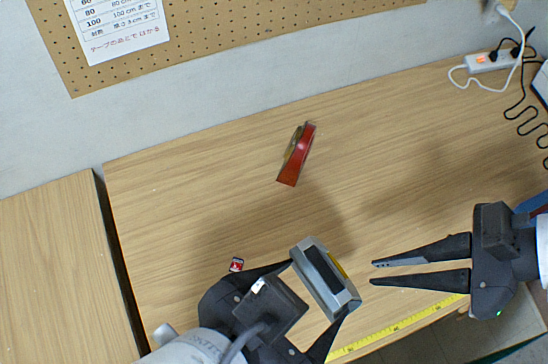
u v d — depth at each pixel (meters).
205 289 0.892
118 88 0.863
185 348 0.320
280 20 0.839
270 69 0.992
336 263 0.565
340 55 1.038
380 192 0.998
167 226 0.957
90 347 0.825
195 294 0.887
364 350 0.831
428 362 1.565
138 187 1.002
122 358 0.818
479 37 1.177
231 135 1.069
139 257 0.922
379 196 0.994
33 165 0.940
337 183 1.009
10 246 0.925
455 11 1.040
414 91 1.140
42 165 0.954
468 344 1.591
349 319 0.862
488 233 0.369
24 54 0.696
